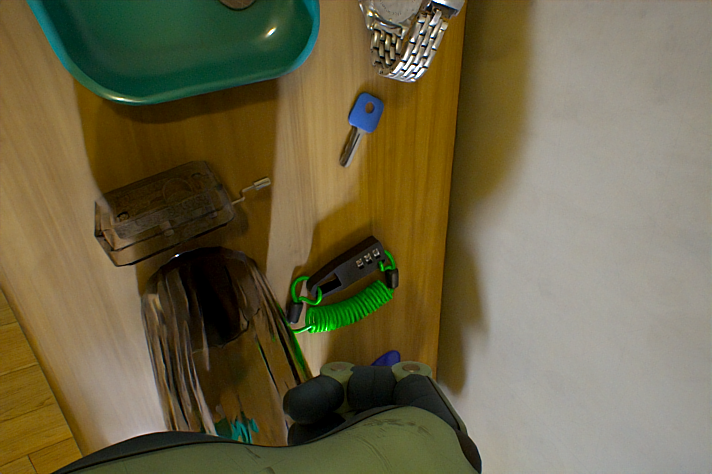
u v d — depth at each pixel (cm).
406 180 34.8
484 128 35.0
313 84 28.3
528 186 32.4
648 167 24.6
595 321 30.1
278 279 33.3
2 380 107.9
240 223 30.0
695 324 24.5
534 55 29.4
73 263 26.5
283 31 25.2
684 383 25.9
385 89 30.7
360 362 41.2
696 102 22.0
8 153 23.0
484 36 32.9
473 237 39.4
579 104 27.4
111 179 25.5
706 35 21.2
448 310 46.0
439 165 35.6
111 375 30.6
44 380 112.1
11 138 22.8
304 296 35.1
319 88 28.6
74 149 24.1
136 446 7.9
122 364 30.6
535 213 32.5
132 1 22.1
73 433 31.9
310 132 29.5
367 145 31.9
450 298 45.1
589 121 27.0
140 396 32.3
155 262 28.6
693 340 24.8
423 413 10.0
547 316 33.9
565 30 27.1
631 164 25.4
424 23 23.9
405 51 24.5
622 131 25.4
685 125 22.6
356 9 27.6
